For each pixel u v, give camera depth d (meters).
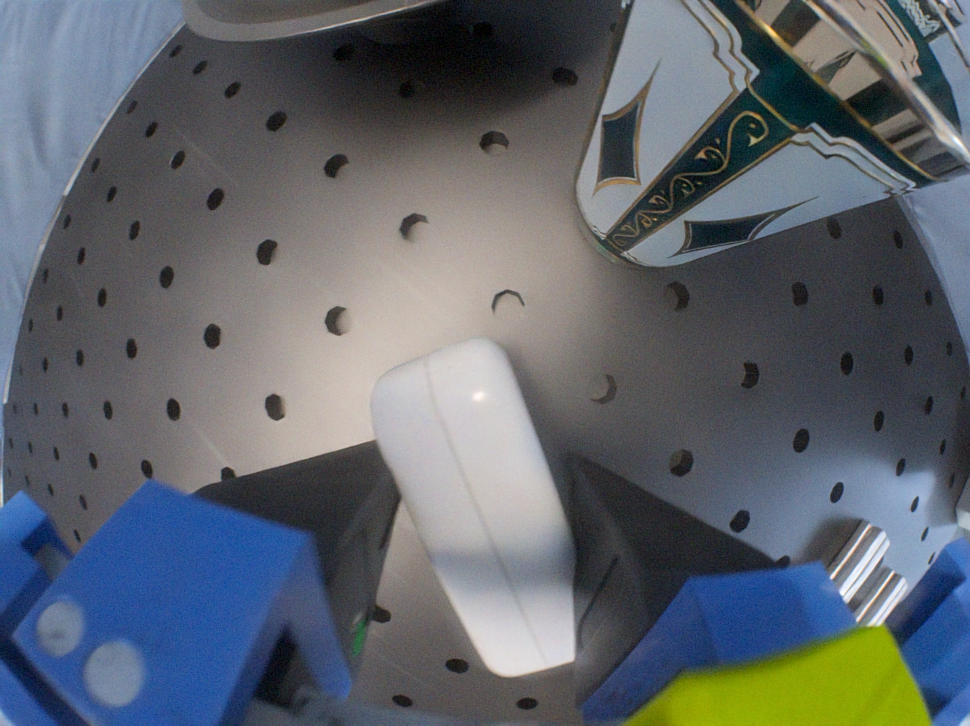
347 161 0.163
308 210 0.157
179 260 0.162
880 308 0.140
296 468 0.064
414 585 0.161
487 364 0.072
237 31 0.080
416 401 0.072
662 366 0.151
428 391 0.072
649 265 0.132
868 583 0.146
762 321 0.147
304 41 0.153
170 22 0.149
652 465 0.153
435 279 0.155
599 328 0.152
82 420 0.173
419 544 0.160
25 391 0.180
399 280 0.155
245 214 0.159
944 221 0.110
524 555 0.071
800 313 0.145
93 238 0.167
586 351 0.152
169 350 0.164
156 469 0.169
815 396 0.146
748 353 0.148
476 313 0.154
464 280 0.154
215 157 0.159
